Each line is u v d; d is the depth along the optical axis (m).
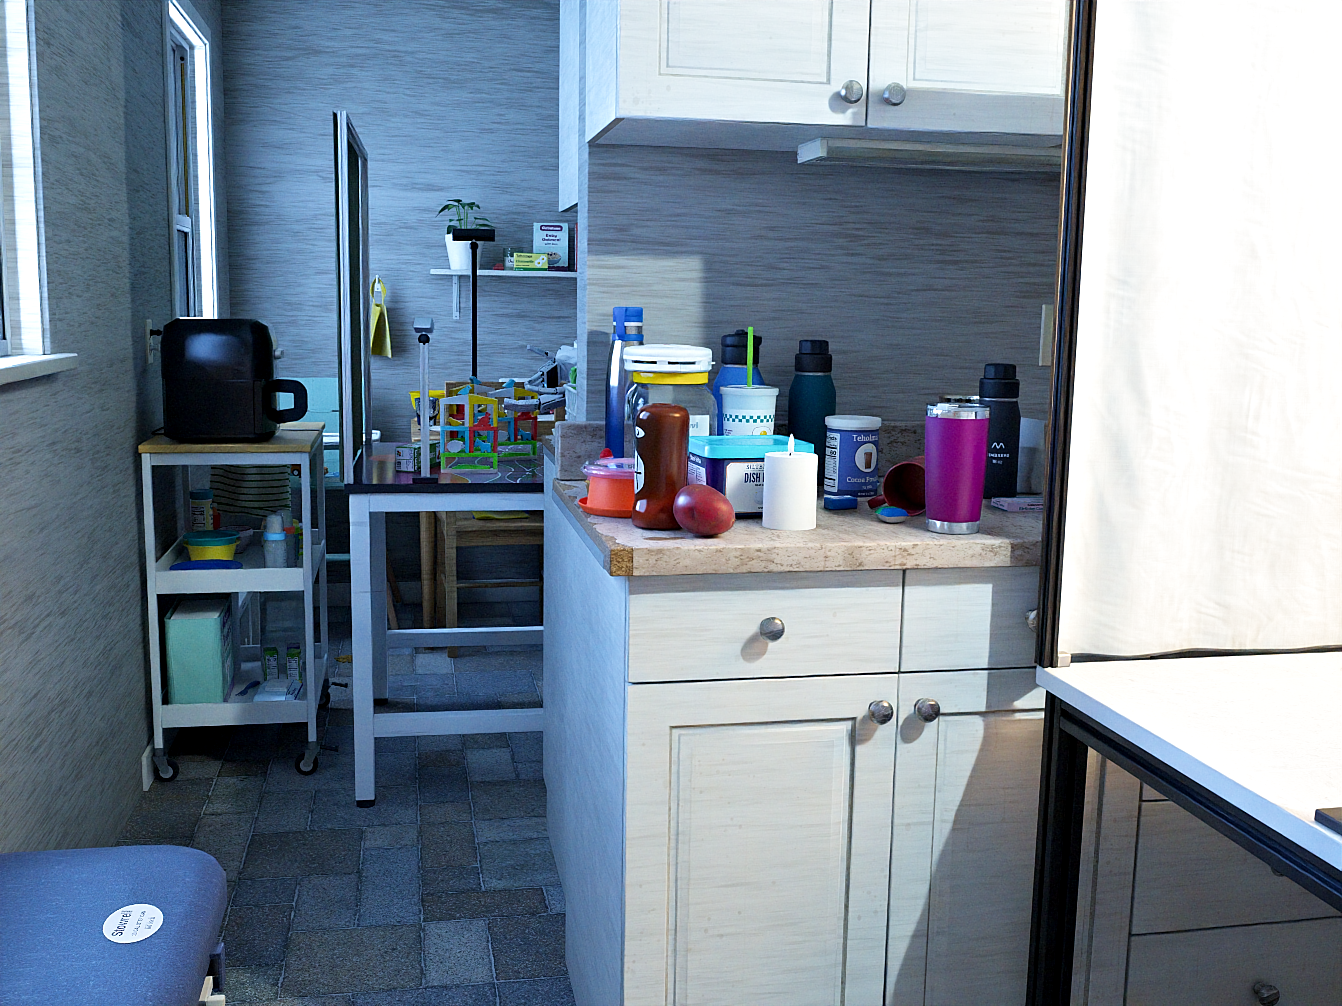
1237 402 1.800
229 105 4.925
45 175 2.399
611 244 2.289
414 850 2.953
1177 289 1.749
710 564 1.705
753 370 2.218
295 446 3.262
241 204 4.986
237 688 3.620
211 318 3.267
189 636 3.324
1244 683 1.695
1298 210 1.765
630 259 2.300
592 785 2.069
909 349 2.423
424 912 2.655
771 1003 1.847
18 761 2.232
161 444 3.215
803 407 2.258
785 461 1.814
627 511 1.896
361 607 3.118
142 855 1.479
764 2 1.932
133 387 3.227
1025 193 2.421
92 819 2.747
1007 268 2.437
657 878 1.785
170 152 3.708
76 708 2.630
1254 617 1.847
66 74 2.608
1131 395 1.757
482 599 5.382
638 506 1.821
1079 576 1.799
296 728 3.771
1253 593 1.841
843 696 1.798
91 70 2.819
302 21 4.930
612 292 2.302
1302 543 1.838
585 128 2.271
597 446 2.289
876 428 2.111
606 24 2.005
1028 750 1.866
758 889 1.817
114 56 3.047
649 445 1.798
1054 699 1.753
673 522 1.809
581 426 2.279
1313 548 1.845
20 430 2.272
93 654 2.779
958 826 1.862
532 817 3.154
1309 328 1.791
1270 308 1.781
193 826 3.062
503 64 5.094
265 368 3.266
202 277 4.562
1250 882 1.972
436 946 2.516
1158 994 1.970
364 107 5.019
